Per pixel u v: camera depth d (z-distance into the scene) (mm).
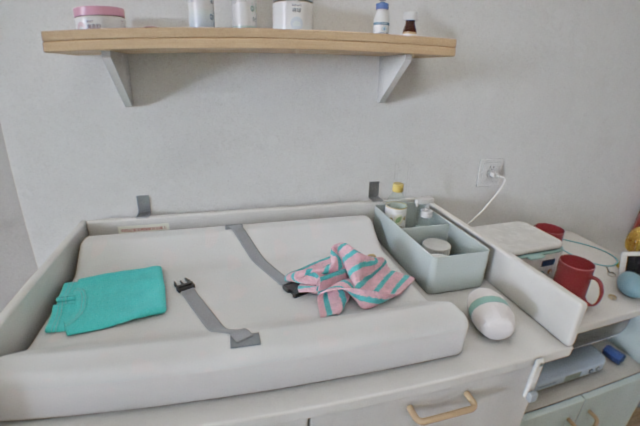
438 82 937
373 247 840
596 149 1147
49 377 409
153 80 783
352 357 496
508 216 1151
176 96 806
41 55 711
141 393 438
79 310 589
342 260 681
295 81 855
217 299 644
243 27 696
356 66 875
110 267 725
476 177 1069
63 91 746
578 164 1149
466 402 607
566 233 1189
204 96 820
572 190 1183
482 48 931
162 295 627
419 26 874
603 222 1280
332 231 853
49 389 407
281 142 899
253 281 702
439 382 508
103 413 442
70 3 691
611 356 972
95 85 758
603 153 1161
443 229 844
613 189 1233
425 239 836
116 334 547
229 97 834
